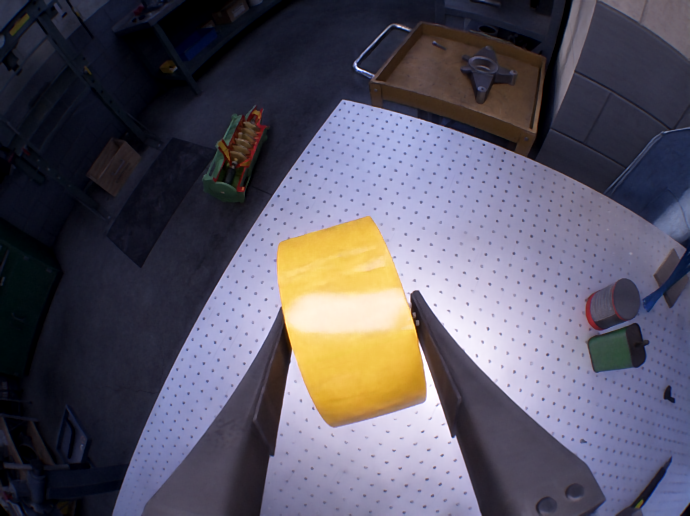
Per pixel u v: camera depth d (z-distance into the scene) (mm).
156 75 2295
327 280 130
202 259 1651
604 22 330
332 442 450
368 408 130
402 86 750
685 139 354
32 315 1585
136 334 1541
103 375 1469
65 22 1237
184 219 1791
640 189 578
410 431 438
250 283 587
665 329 382
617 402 366
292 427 470
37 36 1061
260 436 79
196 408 504
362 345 121
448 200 585
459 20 2226
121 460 1229
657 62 298
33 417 1398
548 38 719
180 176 1945
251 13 2438
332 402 124
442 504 373
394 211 595
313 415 474
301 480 428
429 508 374
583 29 412
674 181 461
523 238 528
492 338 473
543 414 401
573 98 548
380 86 773
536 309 475
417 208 589
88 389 1444
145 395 1385
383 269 129
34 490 320
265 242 616
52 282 1752
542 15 780
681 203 468
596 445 345
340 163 661
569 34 571
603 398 379
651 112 405
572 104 564
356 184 633
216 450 64
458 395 76
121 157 1962
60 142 1805
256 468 69
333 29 2396
